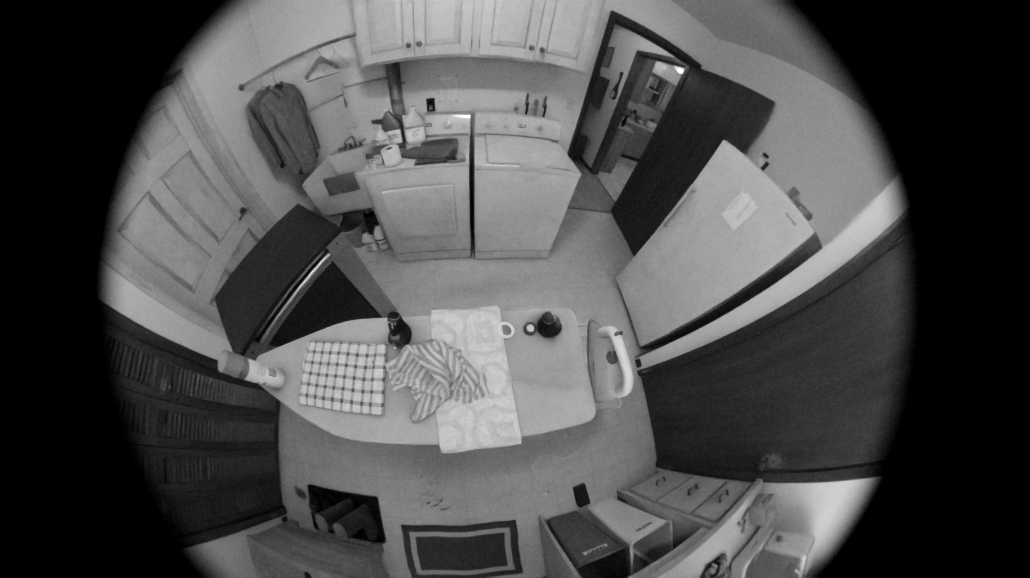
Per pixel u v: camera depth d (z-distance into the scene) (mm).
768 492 303
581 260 2031
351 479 904
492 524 912
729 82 537
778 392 444
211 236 502
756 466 435
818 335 286
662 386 1262
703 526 381
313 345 508
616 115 2128
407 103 1121
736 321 728
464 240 1653
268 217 945
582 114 1353
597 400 558
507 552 809
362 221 1750
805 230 324
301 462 846
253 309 510
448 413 500
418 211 1288
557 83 1123
